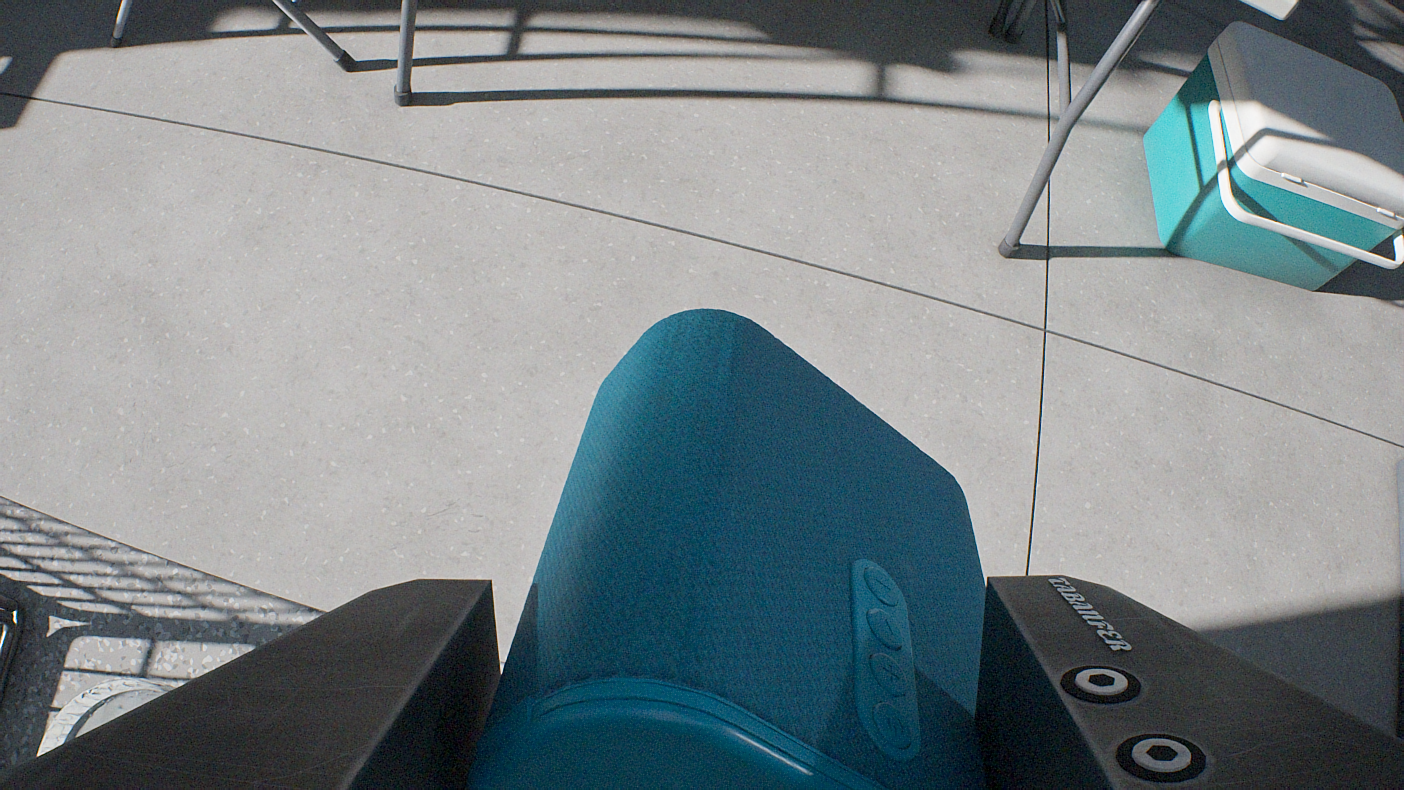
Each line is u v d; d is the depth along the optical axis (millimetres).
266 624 379
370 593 119
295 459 1312
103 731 79
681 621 102
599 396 169
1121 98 1797
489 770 98
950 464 1450
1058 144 1369
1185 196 1584
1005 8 1758
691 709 92
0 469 1227
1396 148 1411
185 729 81
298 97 1529
